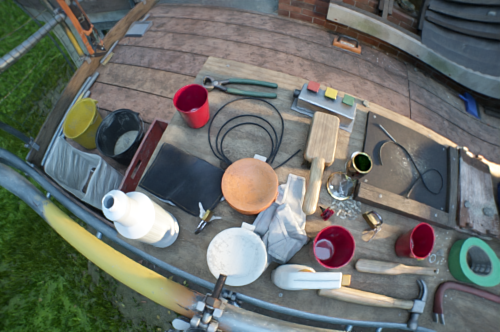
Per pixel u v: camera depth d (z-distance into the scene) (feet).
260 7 7.164
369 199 1.830
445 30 4.830
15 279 10.837
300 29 6.677
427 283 1.603
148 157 4.588
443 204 1.839
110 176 3.925
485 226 1.622
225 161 2.018
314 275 1.064
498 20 4.410
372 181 1.949
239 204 1.604
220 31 6.649
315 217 1.894
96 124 4.827
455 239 1.733
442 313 1.402
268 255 1.730
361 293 1.577
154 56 6.338
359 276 1.702
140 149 4.229
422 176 1.919
